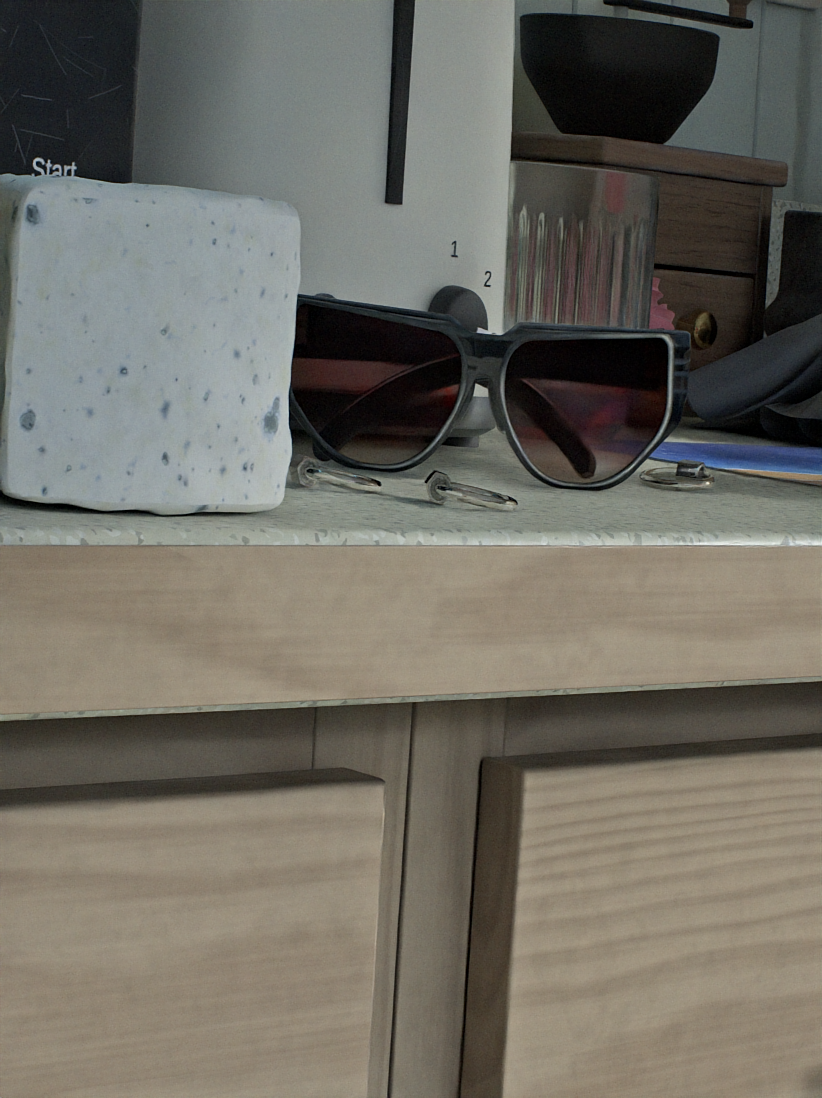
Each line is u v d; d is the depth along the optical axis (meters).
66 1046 0.769
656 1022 0.928
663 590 0.872
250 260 0.786
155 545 0.742
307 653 0.779
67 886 0.765
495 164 1.122
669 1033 0.933
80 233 0.757
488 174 1.119
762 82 1.850
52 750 0.782
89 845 0.768
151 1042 0.789
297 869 0.819
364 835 0.835
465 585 0.816
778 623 0.910
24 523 0.728
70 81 0.930
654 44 1.524
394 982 0.876
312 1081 0.830
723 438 1.379
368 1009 0.842
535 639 0.837
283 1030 0.821
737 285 1.560
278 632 0.772
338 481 0.898
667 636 0.875
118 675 0.737
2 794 0.762
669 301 1.530
